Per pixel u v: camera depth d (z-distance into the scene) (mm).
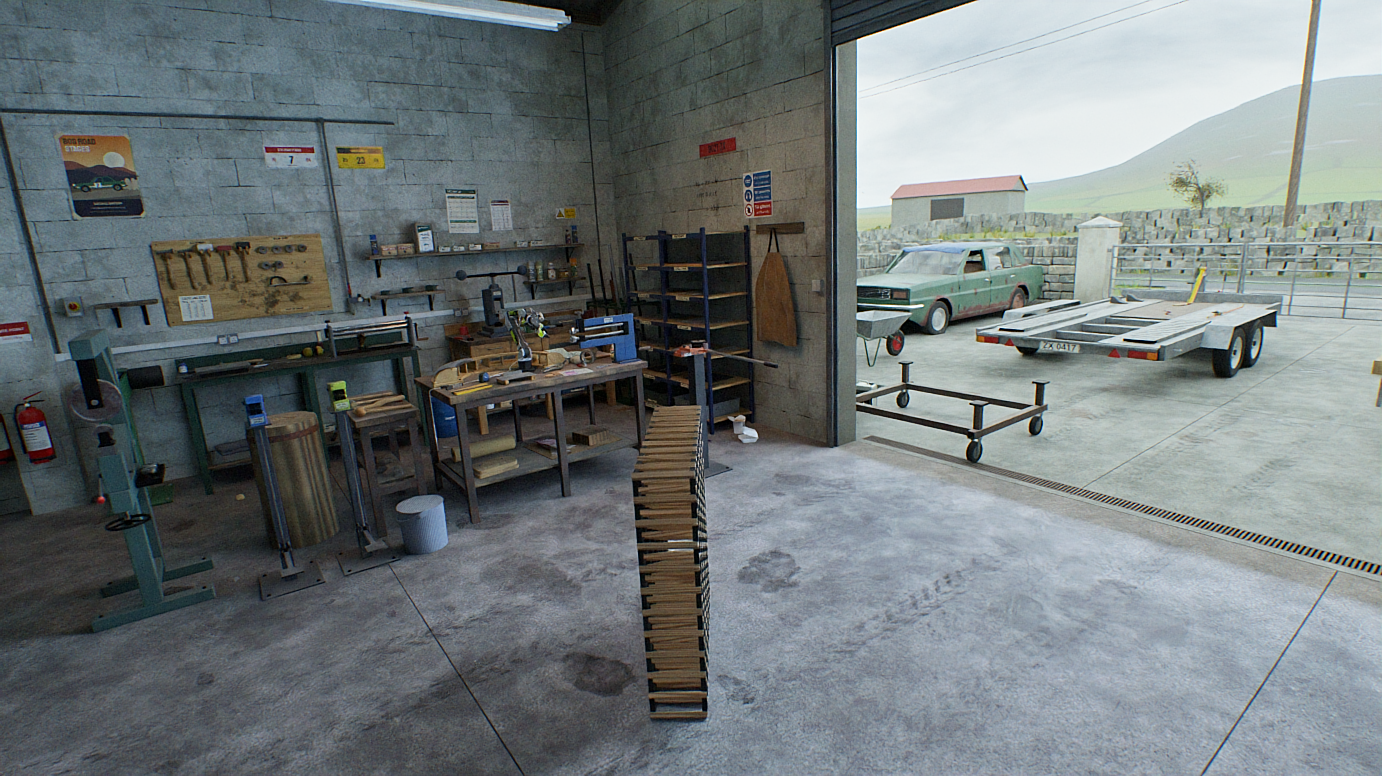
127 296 5099
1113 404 6114
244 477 5415
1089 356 8228
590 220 7365
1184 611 2899
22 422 4574
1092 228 11741
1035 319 7889
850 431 5450
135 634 3170
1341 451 4633
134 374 4992
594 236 7425
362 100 5853
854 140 4941
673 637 2463
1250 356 7097
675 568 2290
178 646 3055
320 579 3616
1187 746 2160
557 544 3916
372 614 3257
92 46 4744
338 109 5754
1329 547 3349
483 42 6385
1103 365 7701
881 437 5550
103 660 2967
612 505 4447
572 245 7023
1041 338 6902
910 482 4552
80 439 5060
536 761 2273
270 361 5561
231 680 2789
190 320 5346
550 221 7088
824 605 3128
